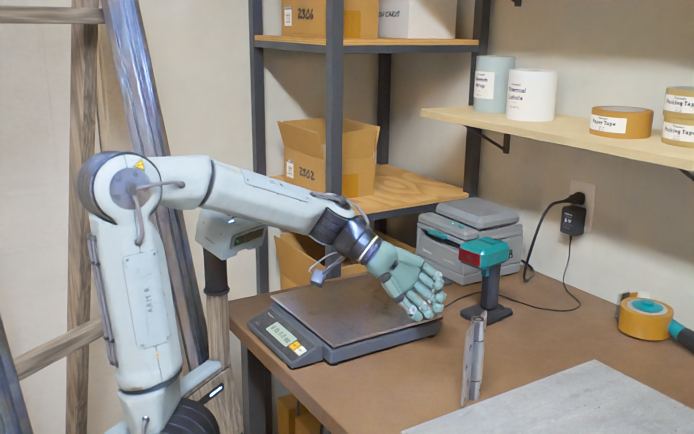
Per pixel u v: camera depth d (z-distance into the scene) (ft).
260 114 6.114
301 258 5.906
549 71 4.615
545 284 5.149
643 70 4.426
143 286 3.144
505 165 5.640
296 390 3.722
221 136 6.122
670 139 3.799
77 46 4.154
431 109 5.224
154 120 4.132
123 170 3.025
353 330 3.976
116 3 3.915
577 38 4.837
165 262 3.276
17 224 5.597
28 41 5.301
